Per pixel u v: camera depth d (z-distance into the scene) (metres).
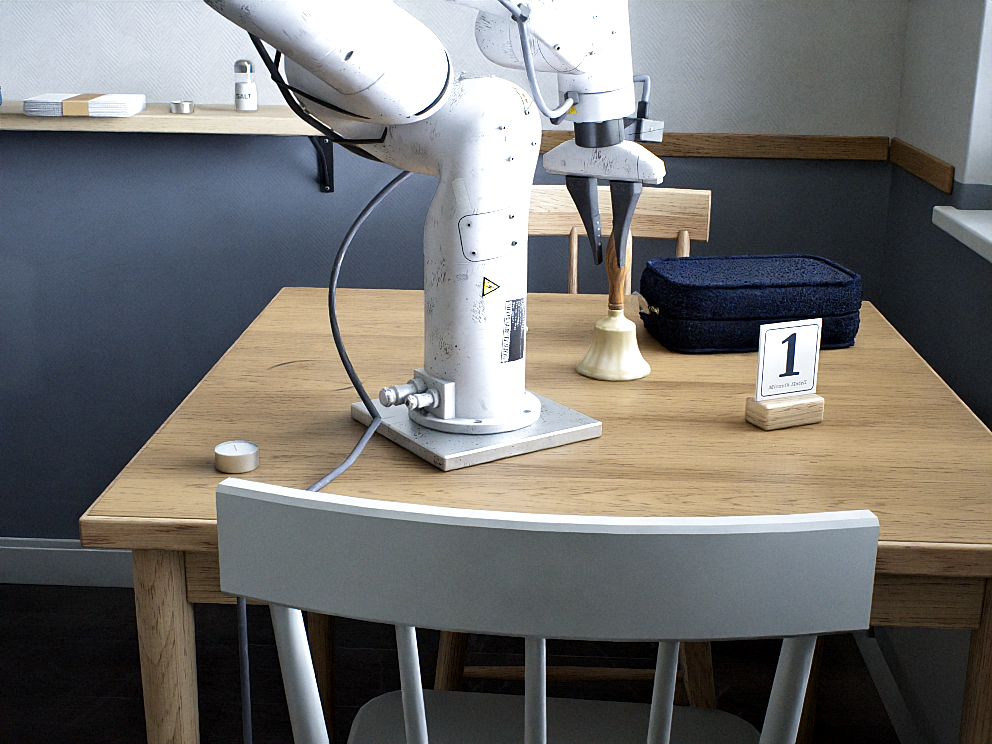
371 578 0.796
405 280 2.358
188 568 1.091
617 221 1.355
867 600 0.794
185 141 2.304
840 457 1.188
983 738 1.090
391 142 1.193
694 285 1.478
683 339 1.497
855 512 0.789
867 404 1.336
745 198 2.285
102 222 2.354
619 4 1.262
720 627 0.784
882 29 2.192
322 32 0.998
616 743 1.250
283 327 1.593
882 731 2.101
